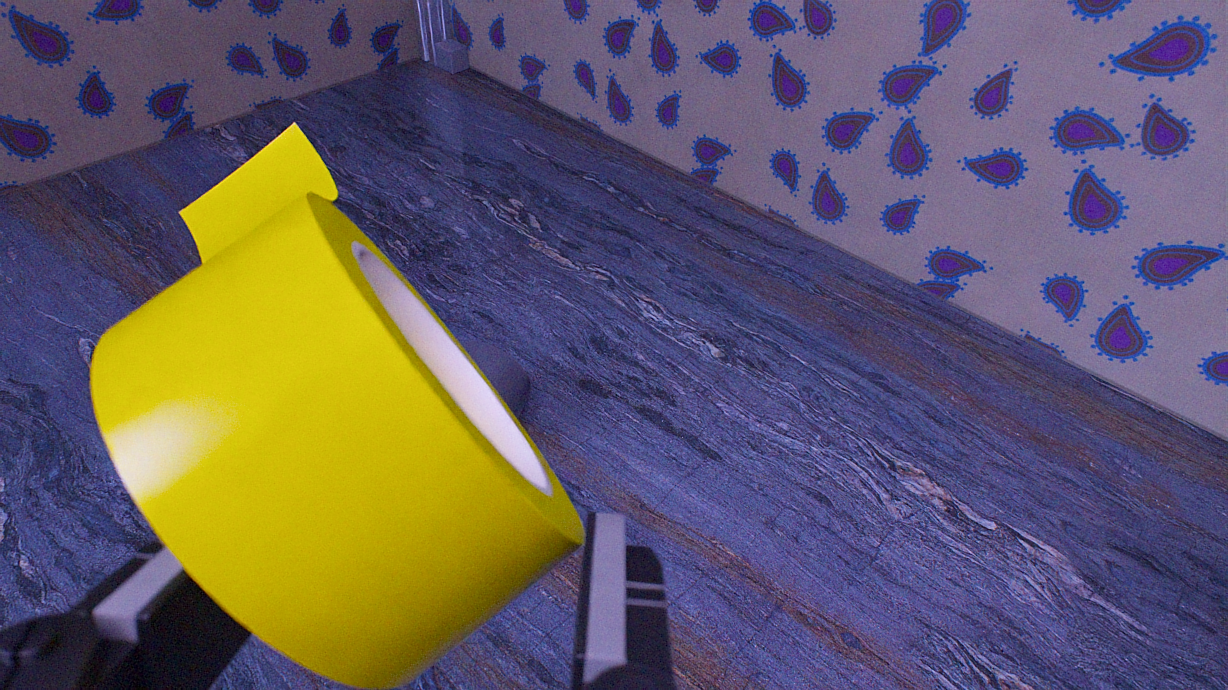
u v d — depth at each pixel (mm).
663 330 677
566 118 976
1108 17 527
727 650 459
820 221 797
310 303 92
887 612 487
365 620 96
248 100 899
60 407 552
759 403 619
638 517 525
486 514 97
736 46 748
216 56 840
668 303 707
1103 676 468
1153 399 658
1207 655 485
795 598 489
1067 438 620
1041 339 699
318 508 89
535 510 101
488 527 98
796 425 604
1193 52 506
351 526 90
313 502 89
